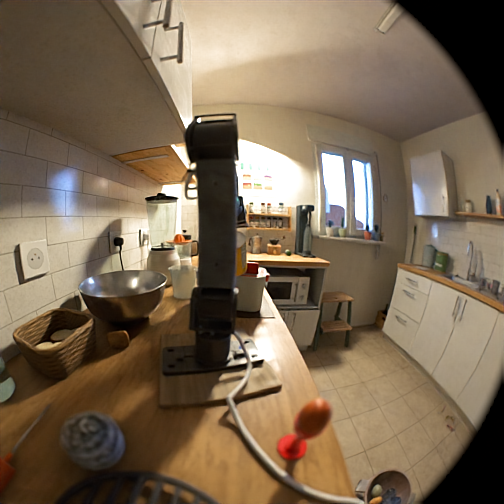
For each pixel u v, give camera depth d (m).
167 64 0.245
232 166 0.235
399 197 1.262
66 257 0.455
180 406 0.222
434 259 0.855
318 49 0.485
